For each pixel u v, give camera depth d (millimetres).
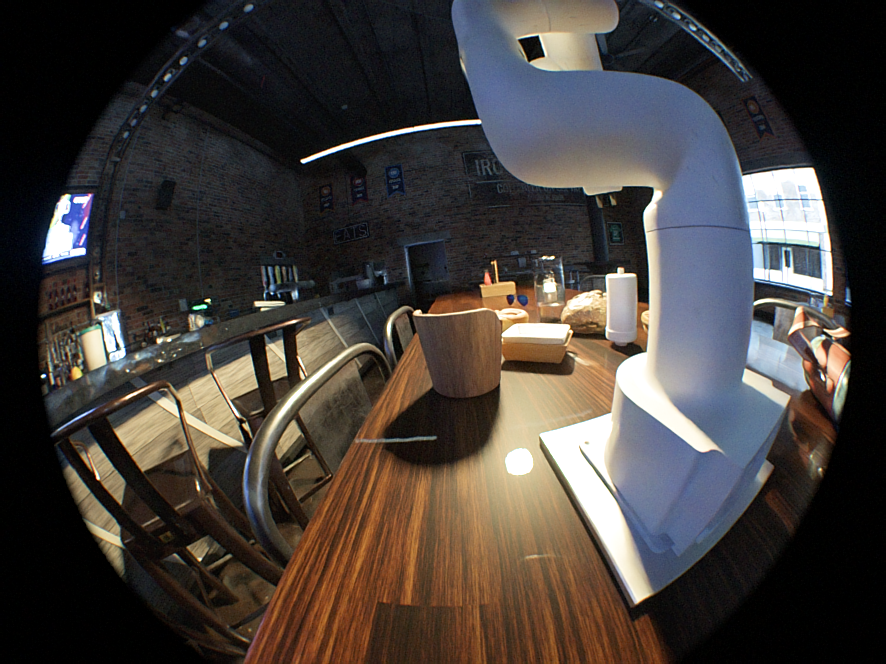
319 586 85
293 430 1520
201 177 2475
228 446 899
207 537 495
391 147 5960
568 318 526
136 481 118
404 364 503
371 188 6273
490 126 109
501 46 79
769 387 57
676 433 77
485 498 162
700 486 58
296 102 2370
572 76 70
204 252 2930
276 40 1232
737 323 65
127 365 316
